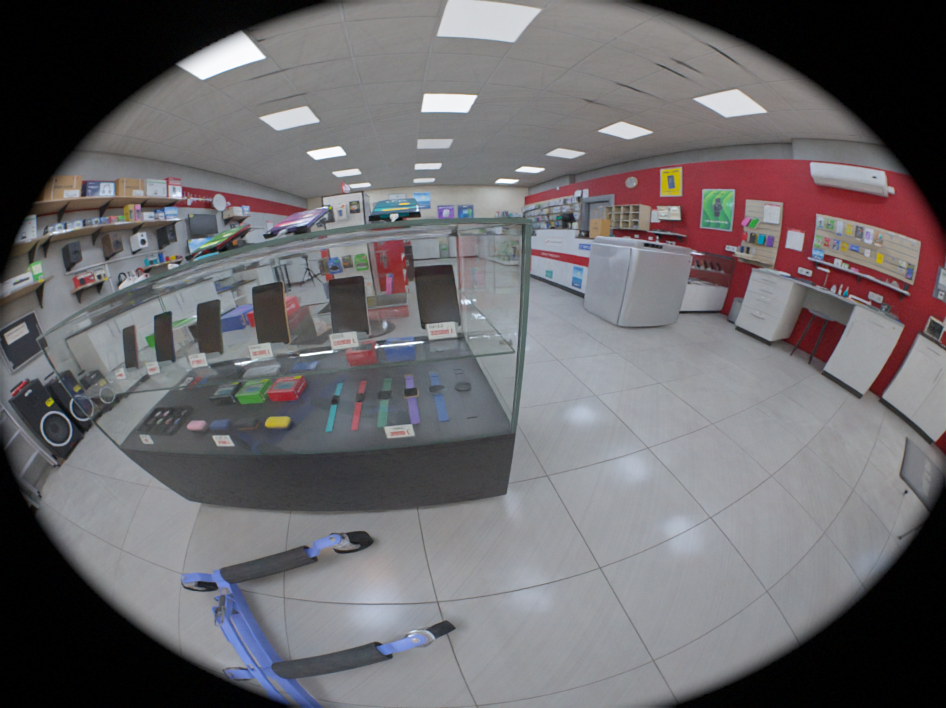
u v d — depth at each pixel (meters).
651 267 1.890
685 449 0.941
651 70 0.642
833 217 0.935
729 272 2.621
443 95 1.554
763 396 1.215
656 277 1.951
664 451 0.950
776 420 0.996
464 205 7.726
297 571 0.466
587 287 2.581
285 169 3.226
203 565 0.353
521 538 0.656
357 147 2.976
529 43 0.561
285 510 0.641
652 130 1.983
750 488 0.667
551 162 4.442
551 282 3.984
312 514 0.694
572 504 0.768
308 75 0.694
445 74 1.101
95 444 0.619
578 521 0.699
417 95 1.510
